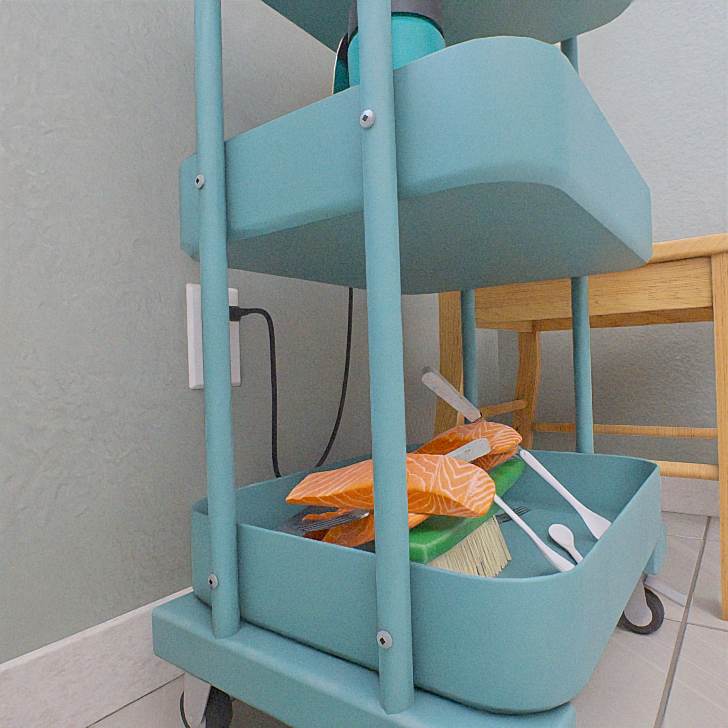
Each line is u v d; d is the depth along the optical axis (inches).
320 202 13.53
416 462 16.46
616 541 14.44
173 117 22.13
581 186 12.56
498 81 10.98
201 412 22.88
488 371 47.75
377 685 12.49
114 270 19.90
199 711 16.77
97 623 18.96
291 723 13.28
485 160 11.03
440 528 16.21
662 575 29.27
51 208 18.11
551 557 18.03
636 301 26.24
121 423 19.96
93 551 18.94
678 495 40.63
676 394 41.02
